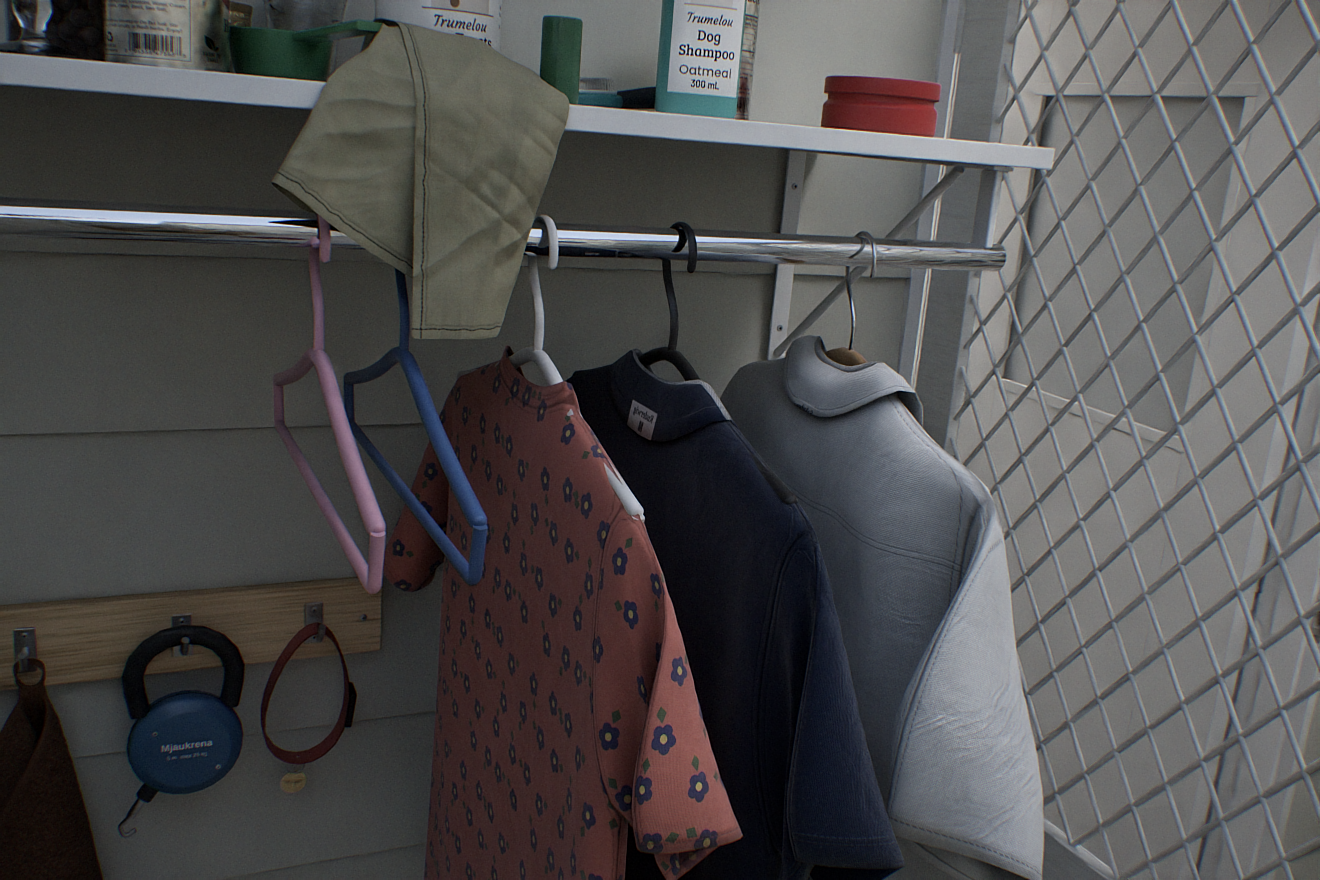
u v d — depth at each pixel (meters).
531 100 0.834
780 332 1.389
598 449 0.810
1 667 1.116
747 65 1.030
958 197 1.409
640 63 1.246
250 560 1.209
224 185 1.111
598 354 1.313
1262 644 1.069
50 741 1.100
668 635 0.727
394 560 1.180
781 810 0.815
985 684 0.824
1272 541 1.056
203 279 1.129
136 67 0.729
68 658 1.139
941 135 1.418
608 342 1.316
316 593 1.225
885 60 1.368
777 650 0.806
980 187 1.060
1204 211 1.110
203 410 1.152
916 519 0.890
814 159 1.367
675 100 0.965
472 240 0.824
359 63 0.786
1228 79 1.083
